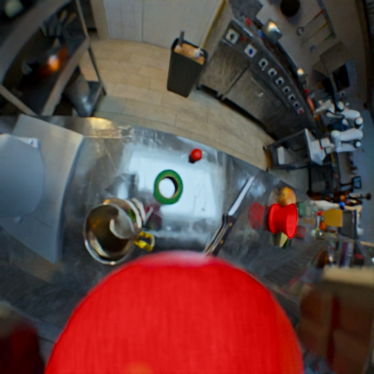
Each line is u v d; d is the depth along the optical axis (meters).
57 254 0.150
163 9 0.673
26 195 0.101
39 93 0.268
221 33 0.619
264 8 0.469
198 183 0.279
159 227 0.242
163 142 0.254
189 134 1.239
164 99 1.156
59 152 0.156
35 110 0.269
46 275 0.132
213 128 1.360
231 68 0.890
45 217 0.139
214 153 0.300
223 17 0.582
